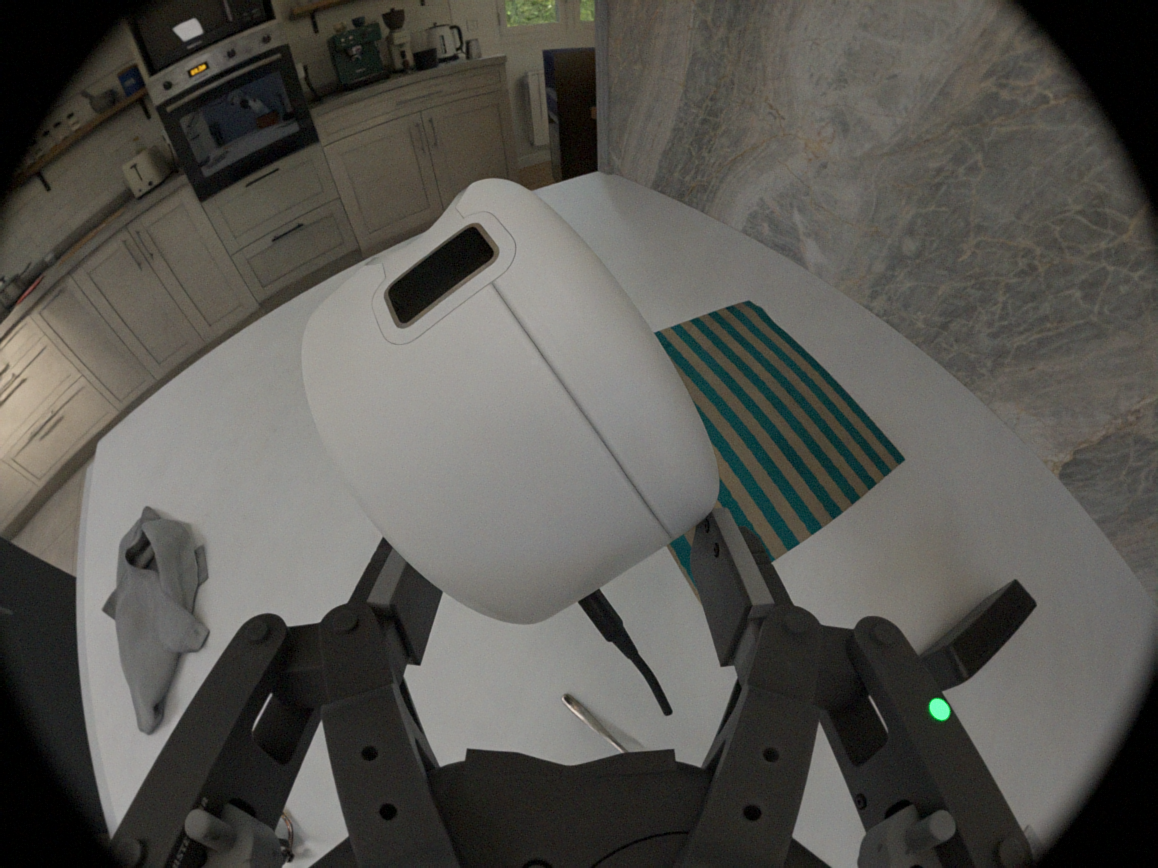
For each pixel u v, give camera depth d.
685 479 0.083
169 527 0.370
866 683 0.059
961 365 0.477
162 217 1.094
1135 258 0.180
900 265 0.490
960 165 0.328
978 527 0.362
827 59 0.377
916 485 0.401
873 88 0.357
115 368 1.273
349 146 1.478
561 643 0.339
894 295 0.525
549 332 0.069
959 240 0.388
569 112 1.654
